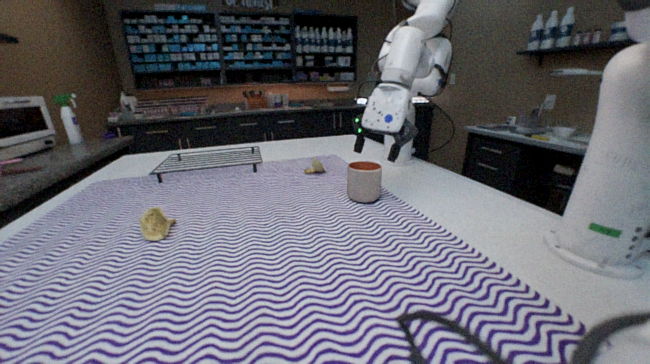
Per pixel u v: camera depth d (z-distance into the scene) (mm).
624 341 59
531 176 1823
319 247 418
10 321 275
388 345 250
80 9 1934
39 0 1490
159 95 2740
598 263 332
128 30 2289
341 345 253
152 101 2662
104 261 386
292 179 730
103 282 341
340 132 2911
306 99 3255
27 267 370
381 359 237
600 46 1434
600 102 313
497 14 2195
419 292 316
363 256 391
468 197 583
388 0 3122
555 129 1634
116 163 962
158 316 288
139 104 2566
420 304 298
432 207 542
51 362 232
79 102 1831
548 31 1728
